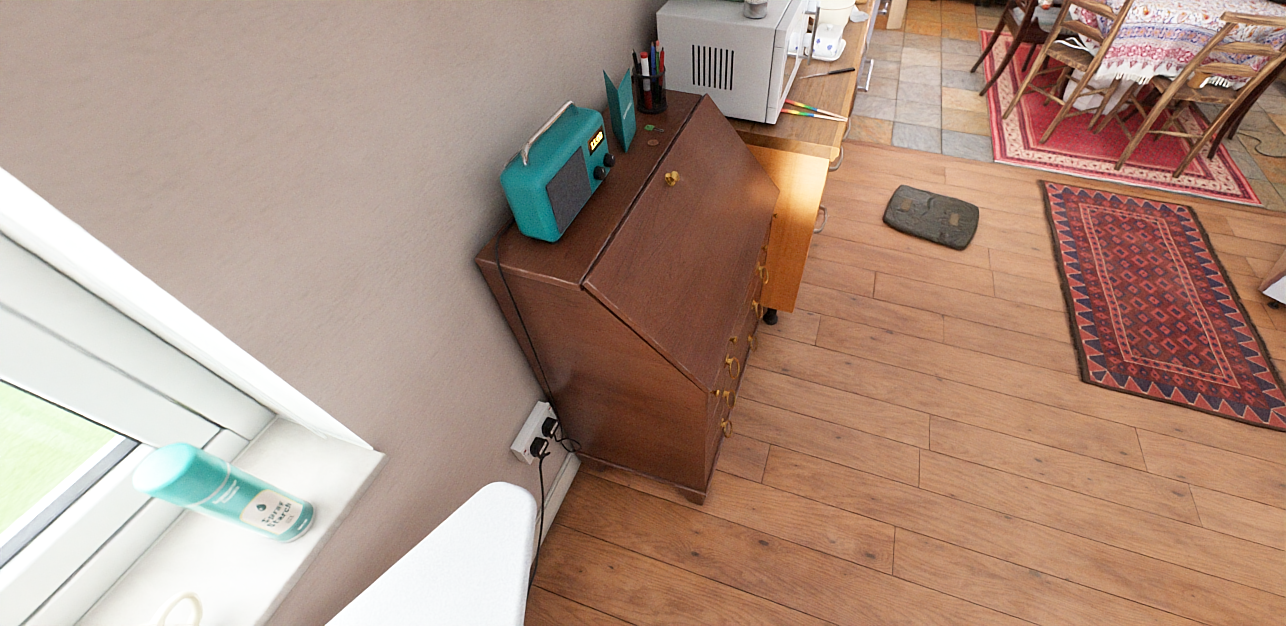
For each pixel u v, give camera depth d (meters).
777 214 1.454
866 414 1.814
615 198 1.000
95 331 0.583
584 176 0.918
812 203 1.504
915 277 2.266
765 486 1.640
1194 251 2.381
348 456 0.778
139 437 0.652
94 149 0.413
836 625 1.388
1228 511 1.595
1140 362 1.963
